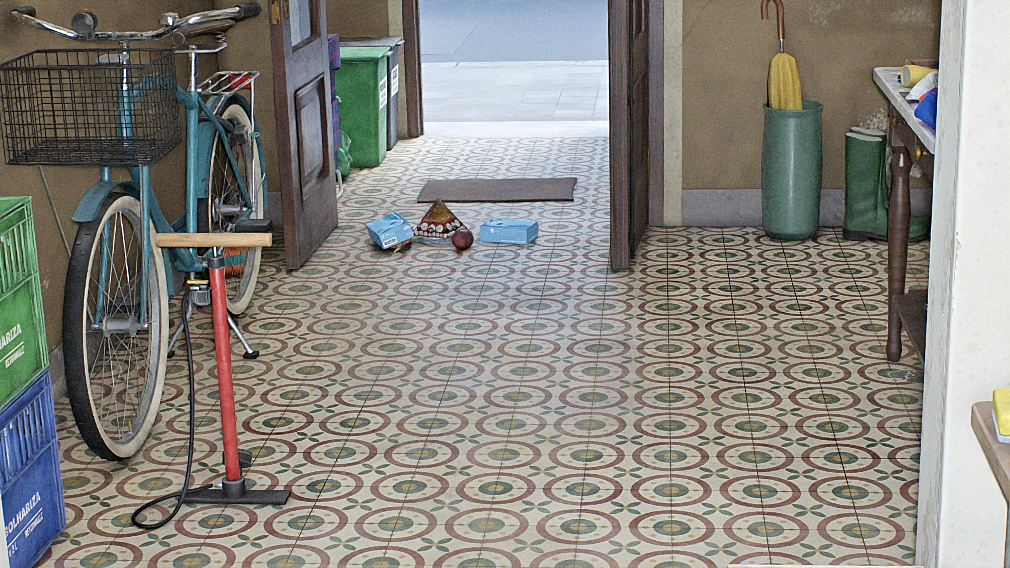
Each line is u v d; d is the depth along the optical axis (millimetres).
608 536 3453
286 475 3819
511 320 4926
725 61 5780
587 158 7158
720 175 5897
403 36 7589
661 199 5946
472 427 4083
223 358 3585
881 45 5713
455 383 4399
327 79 5897
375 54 6984
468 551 3402
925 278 5235
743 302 5038
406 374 4480
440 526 3524
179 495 3689
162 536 3514
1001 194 1992
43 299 4260
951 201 2038
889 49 5715
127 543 3485
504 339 4752
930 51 5703
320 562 3371
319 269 5536
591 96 8680
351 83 6984
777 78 5642
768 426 4034
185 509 3647
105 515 3628
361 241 5881
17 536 3309
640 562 3330
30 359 3377
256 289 5323
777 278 5281
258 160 5161
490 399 4273
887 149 5814
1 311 3228
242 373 4526
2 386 3233
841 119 5799
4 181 4007
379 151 7102
